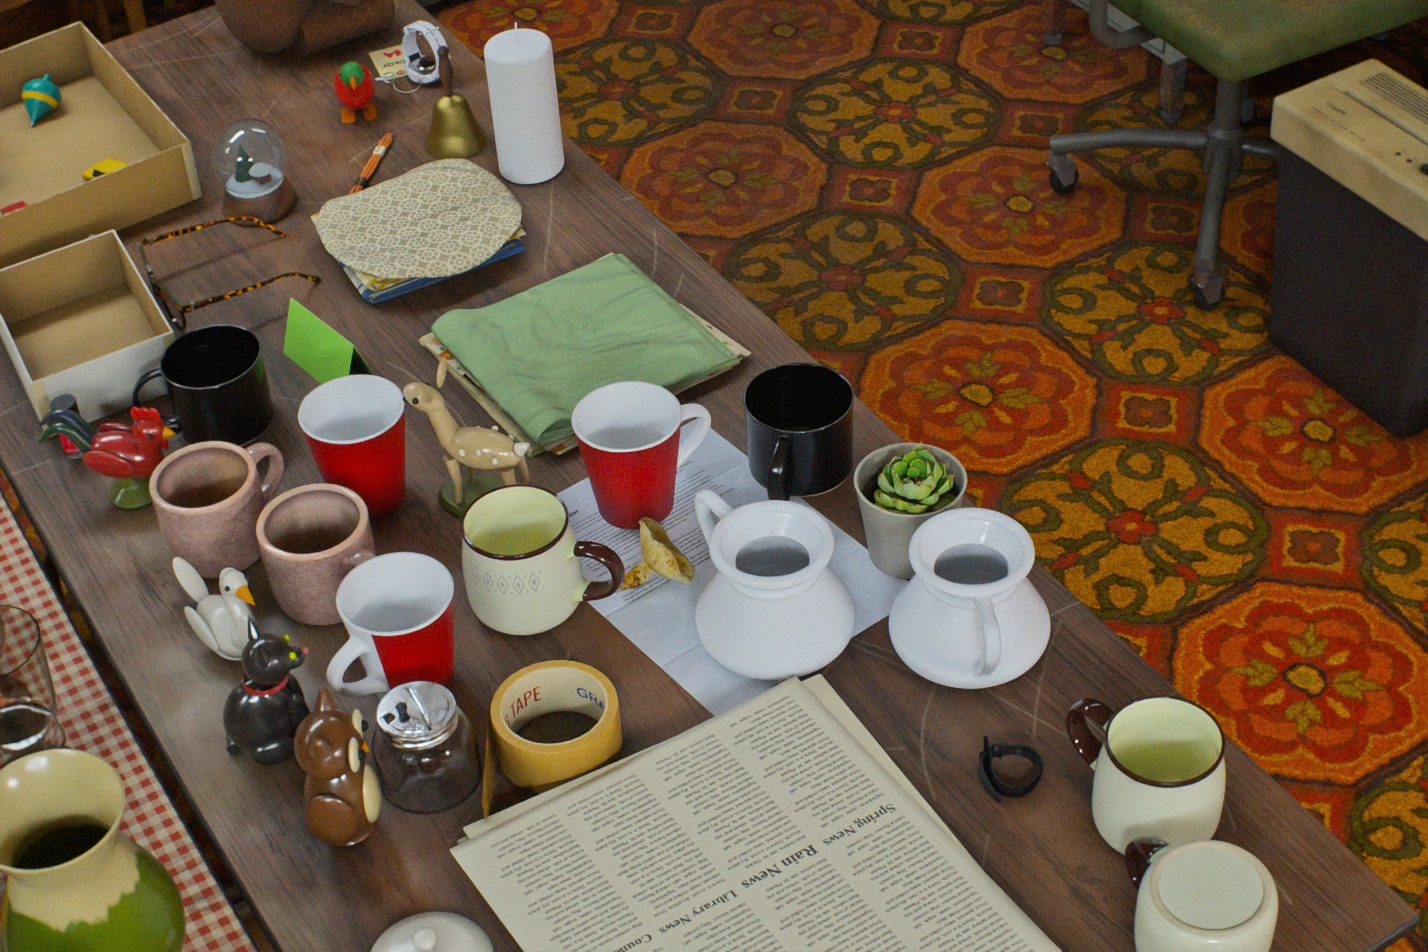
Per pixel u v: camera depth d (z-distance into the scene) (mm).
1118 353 3215
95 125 2421
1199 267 3224
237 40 2550
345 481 1861
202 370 2019
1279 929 1525
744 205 3545
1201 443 3056
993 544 1724
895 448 1818
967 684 1701
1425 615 2781
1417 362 2943
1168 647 2764
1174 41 3060
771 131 3708
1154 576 2861
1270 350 3205
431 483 1932
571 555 1752
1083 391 3153
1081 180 3559
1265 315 3269
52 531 1907
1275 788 1624
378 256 2135
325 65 2492
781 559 1799
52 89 2421
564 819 1604
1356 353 3043
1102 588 2850
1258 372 3168
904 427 3111
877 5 4020
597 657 1763
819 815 1596
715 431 1967
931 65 3850
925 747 1674
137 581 1853
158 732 1719
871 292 3353
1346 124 2900
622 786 1626
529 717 1711
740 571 1685
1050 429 3093
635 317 2070
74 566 1871
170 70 2507
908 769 1659
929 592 1698
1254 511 2946
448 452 1867
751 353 2049
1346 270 2986
